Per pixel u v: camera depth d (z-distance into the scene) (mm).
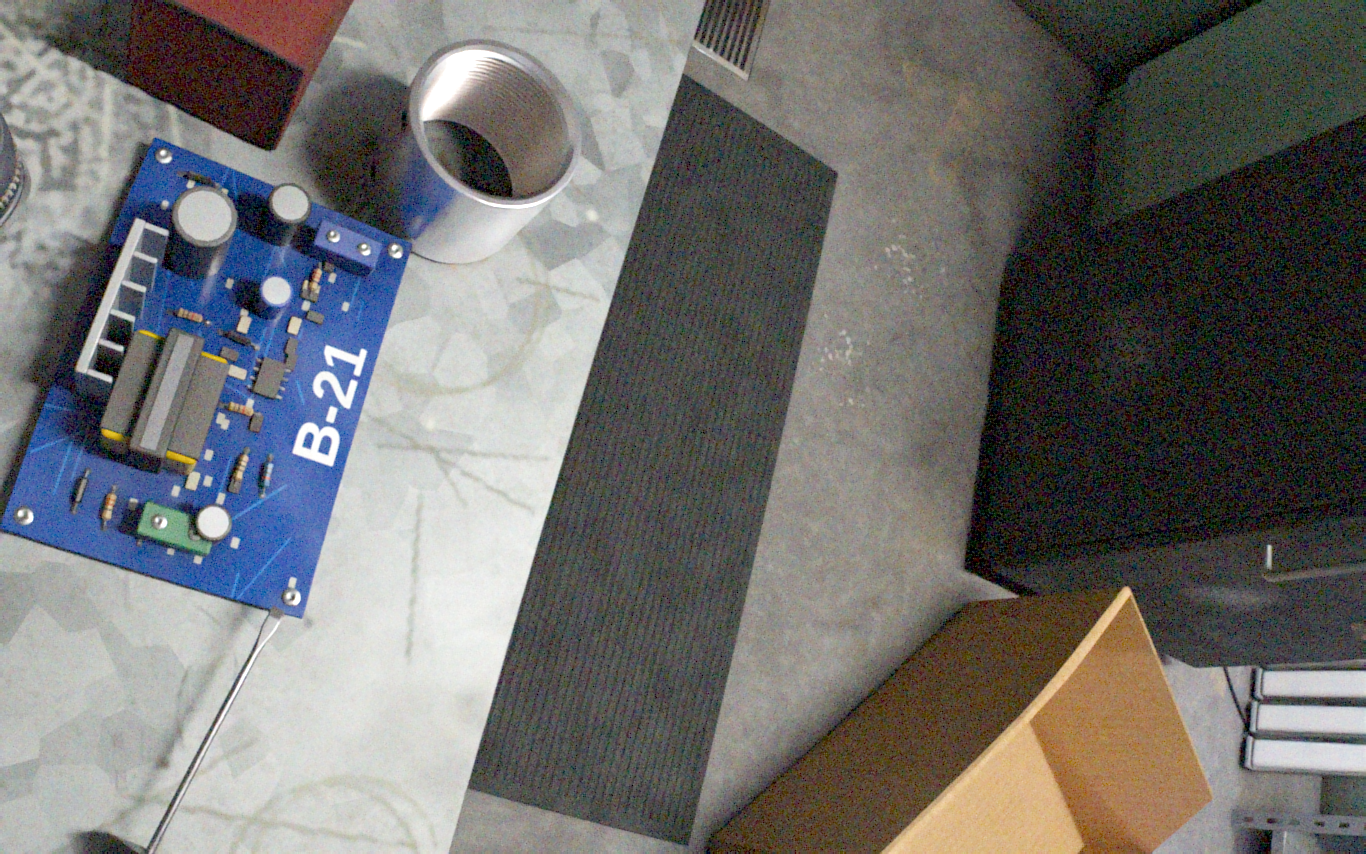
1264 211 1329
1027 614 1427
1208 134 1749
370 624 293
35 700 241
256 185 292
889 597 1506
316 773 275
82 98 276
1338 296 1179
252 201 291
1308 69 1591
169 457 248
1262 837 1928
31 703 240
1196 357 1347
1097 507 1403
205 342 276
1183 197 1475
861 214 1638
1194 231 1432
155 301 270
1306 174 1285
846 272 1593
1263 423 1213
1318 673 1890
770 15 1626
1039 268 1710
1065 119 2024
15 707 238
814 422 1496
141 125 284
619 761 1223
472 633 308
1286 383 1204
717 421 1400
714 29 1557
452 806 294
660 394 1362
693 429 1378
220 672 267
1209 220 1413
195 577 262
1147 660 1368
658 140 384
